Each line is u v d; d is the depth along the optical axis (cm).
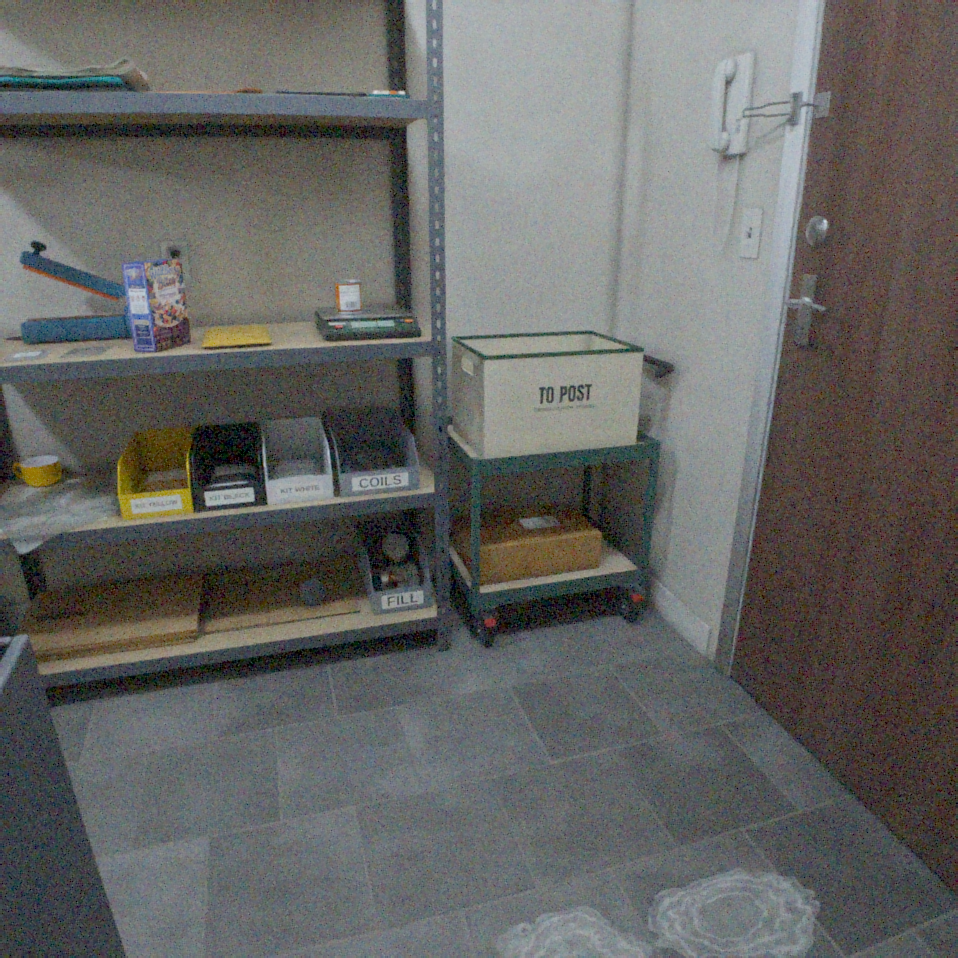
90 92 133.2
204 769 157.7
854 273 135.7
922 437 124.8
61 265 168.1
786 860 134.2
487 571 205.7
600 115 209.1
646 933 120.4
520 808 147.8
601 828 142.6
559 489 249.6
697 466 195.4
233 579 217.9
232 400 206.0
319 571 221.8
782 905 124.7
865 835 139.2
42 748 12.4
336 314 178.7
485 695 184.2
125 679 188.6
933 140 115.3
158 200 182.6
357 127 189.6
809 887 128.2
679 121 185.2
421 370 220.0
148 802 147.9
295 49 179.8
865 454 138.1
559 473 247.3
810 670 159.3
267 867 133.2
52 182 173.7
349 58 184.3
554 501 250.6
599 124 210.0
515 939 119.6
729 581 184.0
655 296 207.0
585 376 189.8
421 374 220.4
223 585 212.8
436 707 179.5
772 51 148.8
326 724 172.8
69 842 13.1
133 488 182.4
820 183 141.3
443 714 176.9
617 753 163.4
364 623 194.7
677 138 187.1
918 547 127.9
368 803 149.2
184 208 185.1
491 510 244.3
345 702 181.1
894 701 136.3
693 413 194.6
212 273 192.7
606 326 233.5
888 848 135.9
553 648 204.3
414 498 184.1
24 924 10.5
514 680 190.1
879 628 138.6
